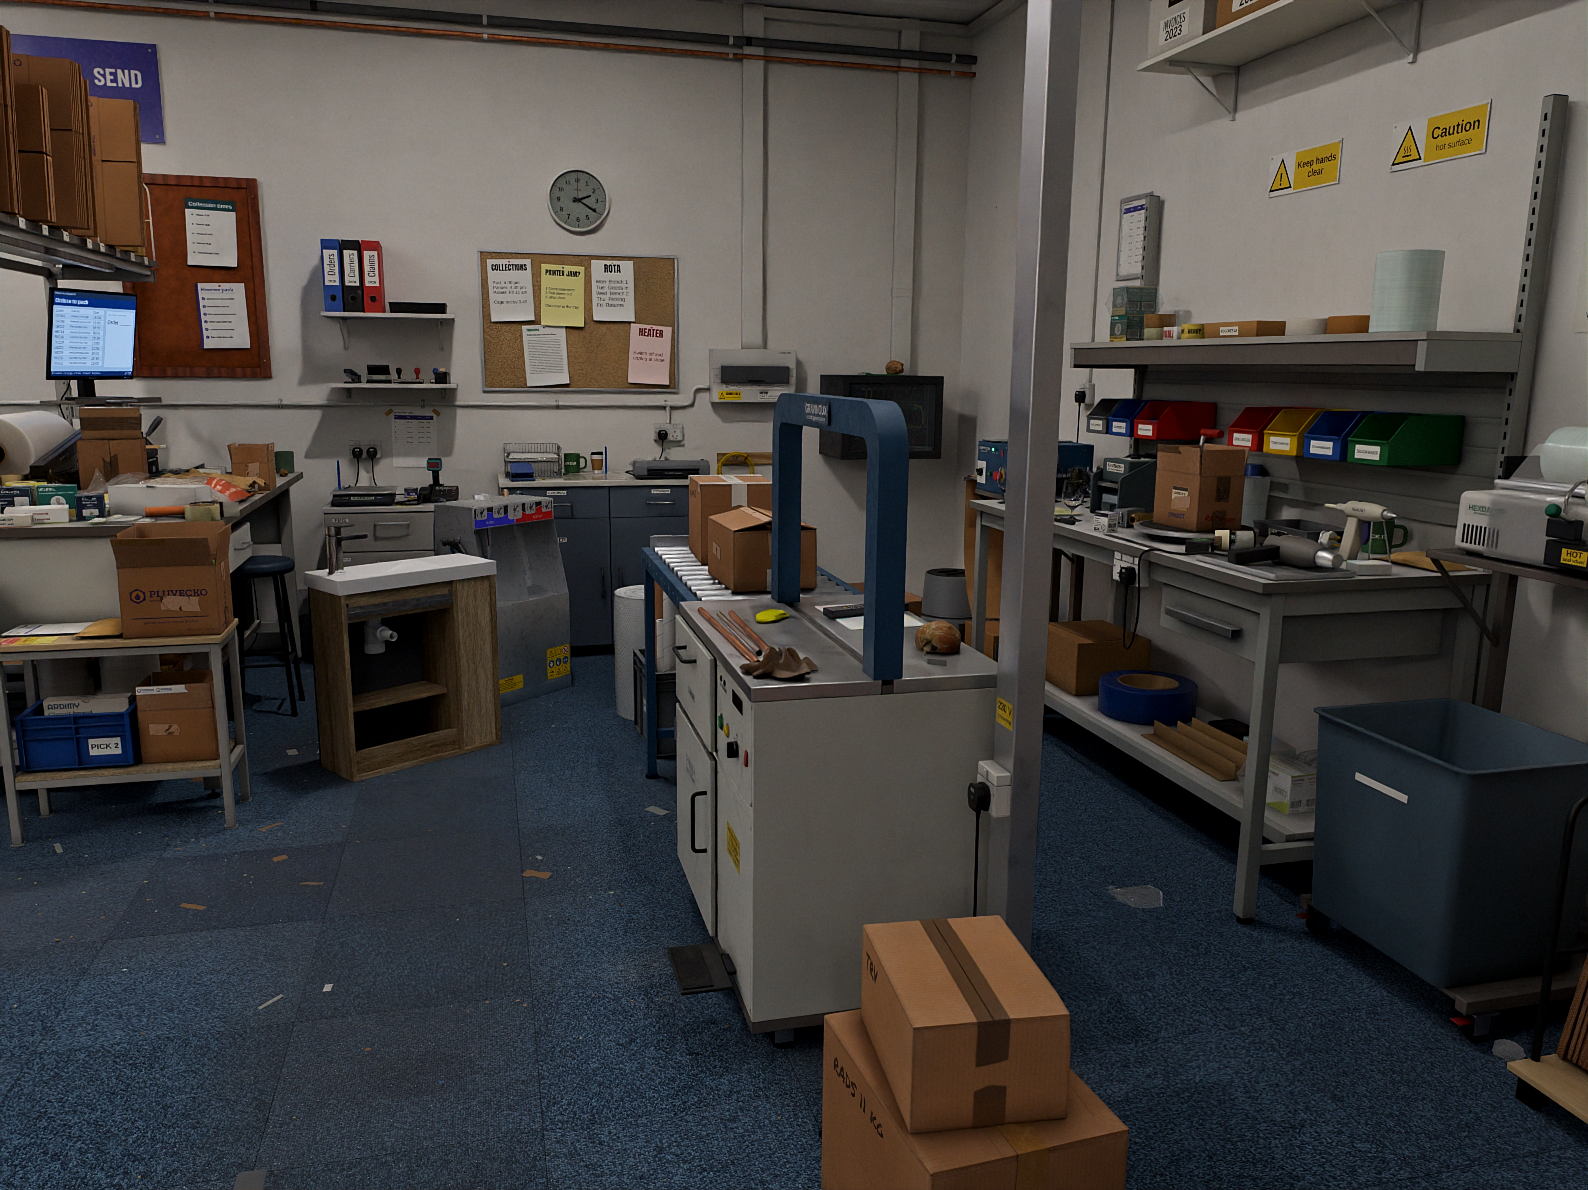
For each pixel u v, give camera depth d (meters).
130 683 3.739
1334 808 2.790
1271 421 3.562
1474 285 3.101
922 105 6.122
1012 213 5.749
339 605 3.873
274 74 5.347
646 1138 2.165
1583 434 2.615
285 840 3.492
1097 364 4.537
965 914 2.446
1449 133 3.156
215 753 3.565
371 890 3.167
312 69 5.382
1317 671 3.751
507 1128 2.189
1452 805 2.437
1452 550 2.843
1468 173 3.106
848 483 6.414
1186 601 3.238
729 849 2.526
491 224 5.702
